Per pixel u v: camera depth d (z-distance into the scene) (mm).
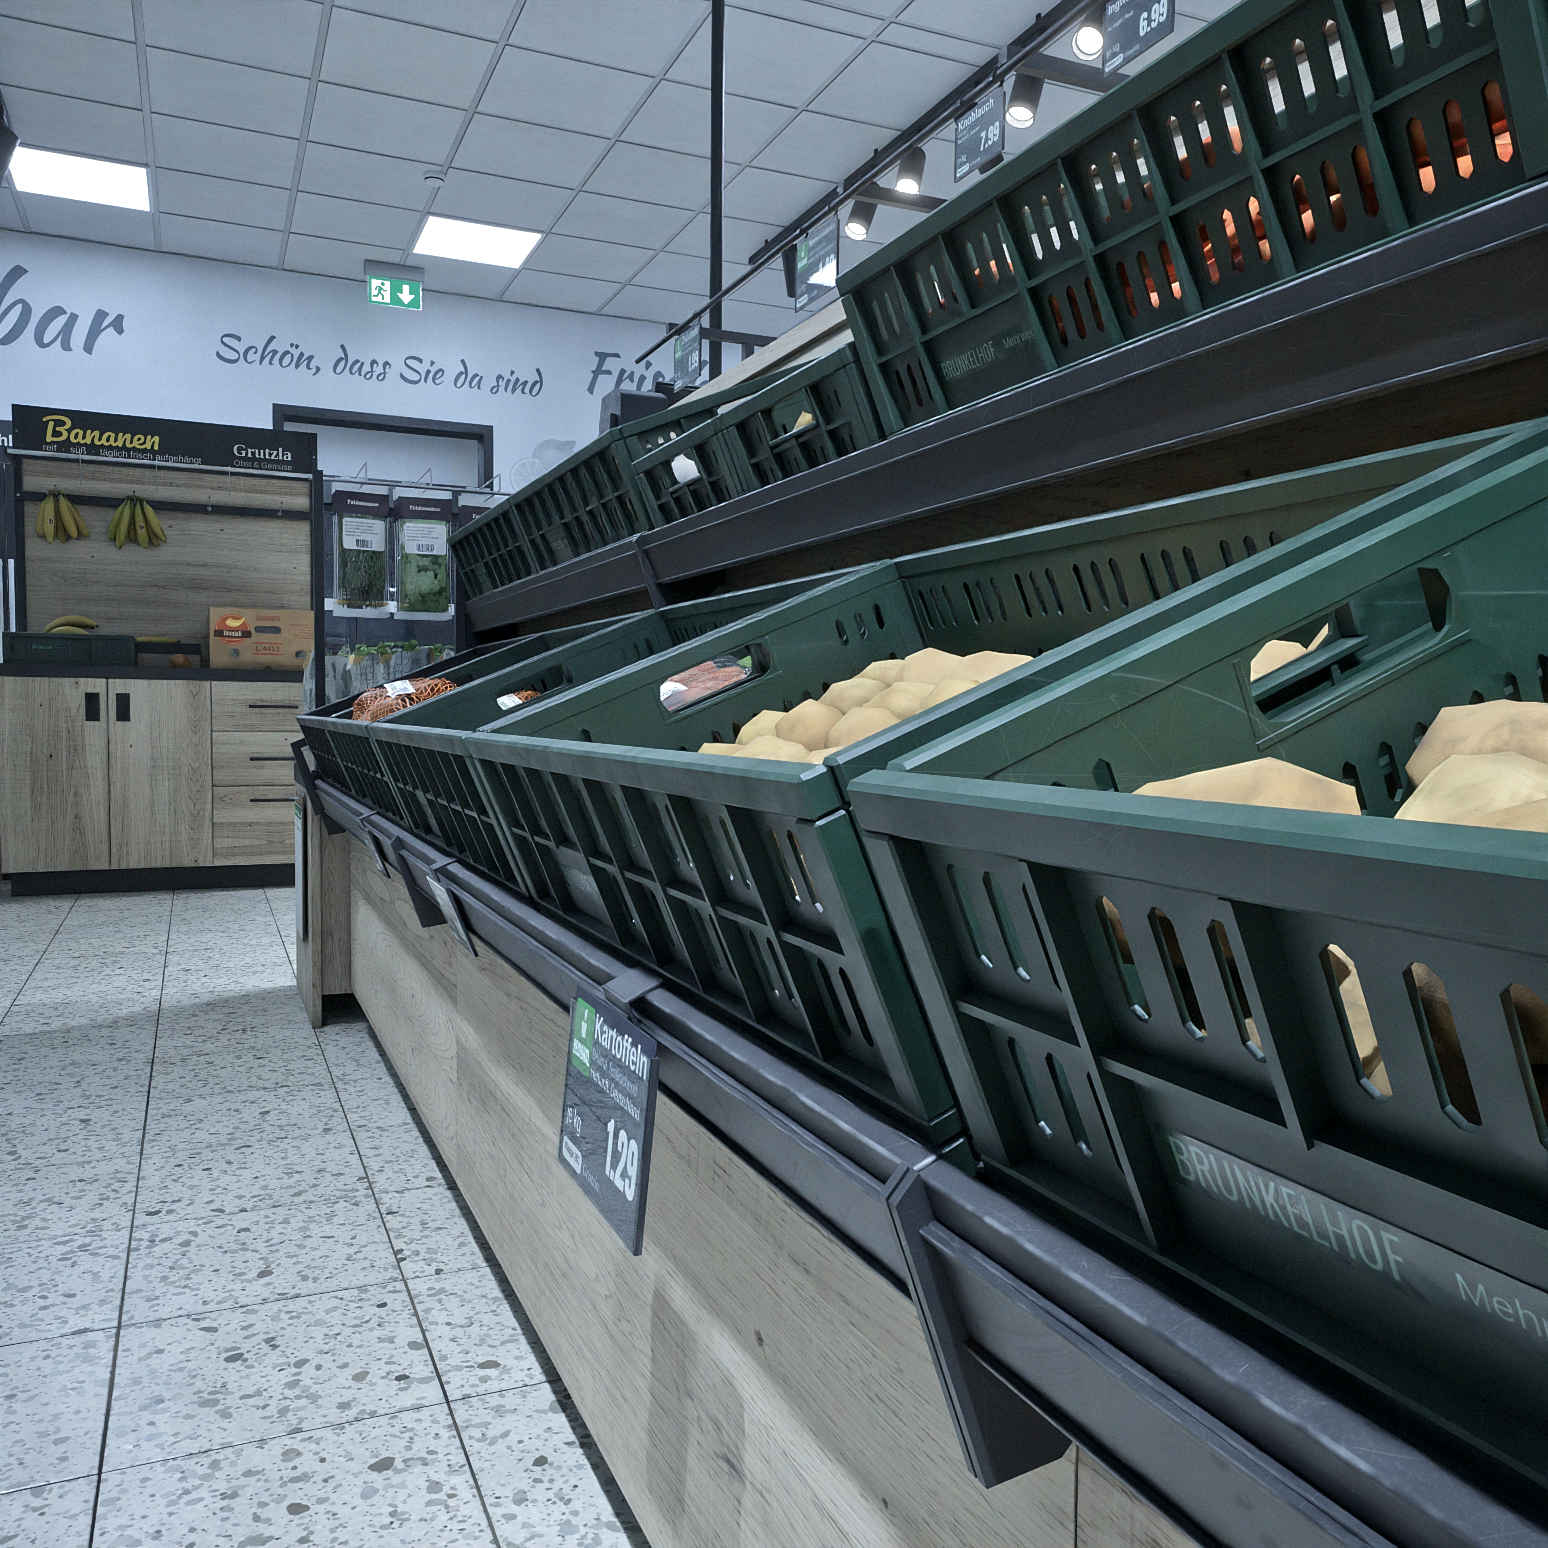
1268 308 703
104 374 7385
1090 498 1022
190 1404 1294
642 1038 680
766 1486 742
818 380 1174
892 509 1113
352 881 2720
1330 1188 291
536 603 2267
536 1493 1151
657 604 1694
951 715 460
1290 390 708
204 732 4804
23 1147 2034
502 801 982
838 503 1190
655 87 5403
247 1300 1518
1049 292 882
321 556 2744
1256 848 249
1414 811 404
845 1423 650
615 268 7582
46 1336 1431
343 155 6108
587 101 5527
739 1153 636
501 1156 1392
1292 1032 273
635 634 1661
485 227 6945
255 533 5386
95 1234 1703
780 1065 564
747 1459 768
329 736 2113
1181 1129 335
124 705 4716
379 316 7945
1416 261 621
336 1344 1415
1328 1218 296
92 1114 2198
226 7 4851
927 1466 577
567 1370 1146
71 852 4656
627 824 704
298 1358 1385
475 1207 1527
